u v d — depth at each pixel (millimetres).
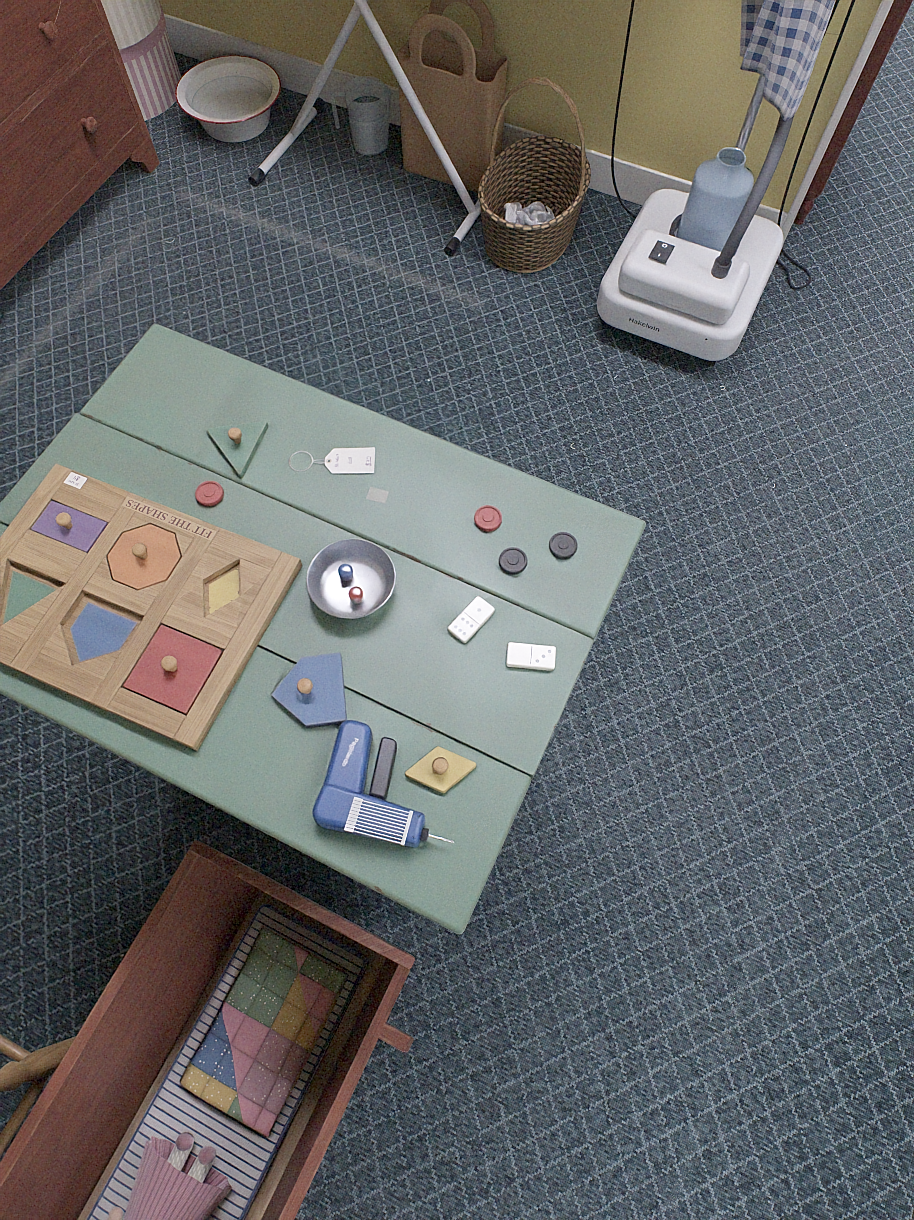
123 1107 1140
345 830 711
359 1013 1240
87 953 1366
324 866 1424
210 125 2156
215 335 1930
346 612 816
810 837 1445
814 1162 1243
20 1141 947
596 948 1369
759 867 1424
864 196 2129
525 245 1913
